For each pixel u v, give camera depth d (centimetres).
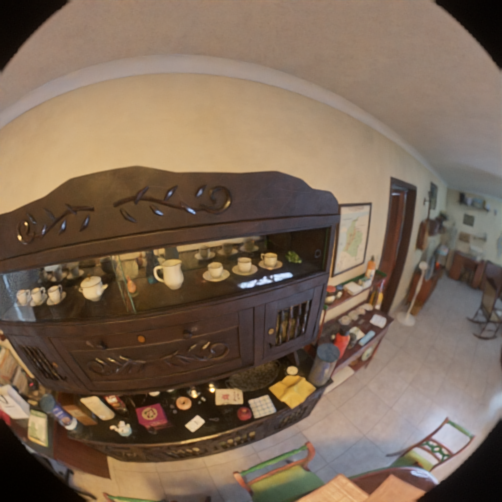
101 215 36.5
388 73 44.1
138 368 52.3
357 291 124.9
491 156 49.3
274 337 75.4
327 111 89.6
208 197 47.5
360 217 125.0
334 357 83.4
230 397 86.5
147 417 59.0
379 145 118.9
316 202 63.4
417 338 178.8
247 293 62.4
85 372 42.0
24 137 26.7
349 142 103.2
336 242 118.8
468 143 62.6
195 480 53.2
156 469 54.2
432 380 105.0
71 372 38.2
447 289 269.4
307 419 116.1
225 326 62.3
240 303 61.7
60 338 35.4
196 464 69.9
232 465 73.2
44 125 32.2
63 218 31.2
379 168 125.0
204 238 49.2
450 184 281.8
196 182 45.1
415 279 243.3
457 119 45.9
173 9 18.8
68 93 32.9
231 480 57.9
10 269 21.6
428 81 33.5
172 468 60.3
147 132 58.5
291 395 85.0
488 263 192.5
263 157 82.7
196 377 64.3
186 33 33.1
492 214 181.1
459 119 44.3
